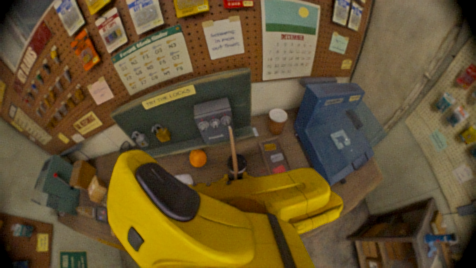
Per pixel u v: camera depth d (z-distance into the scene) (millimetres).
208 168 550
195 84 406
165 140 532
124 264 670
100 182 453
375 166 426
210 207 53
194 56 376
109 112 414
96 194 398
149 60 330
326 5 240
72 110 293
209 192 135
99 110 381
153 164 54
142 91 413
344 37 347
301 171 147
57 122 267
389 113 338
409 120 400
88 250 374
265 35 356
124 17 180
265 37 362
